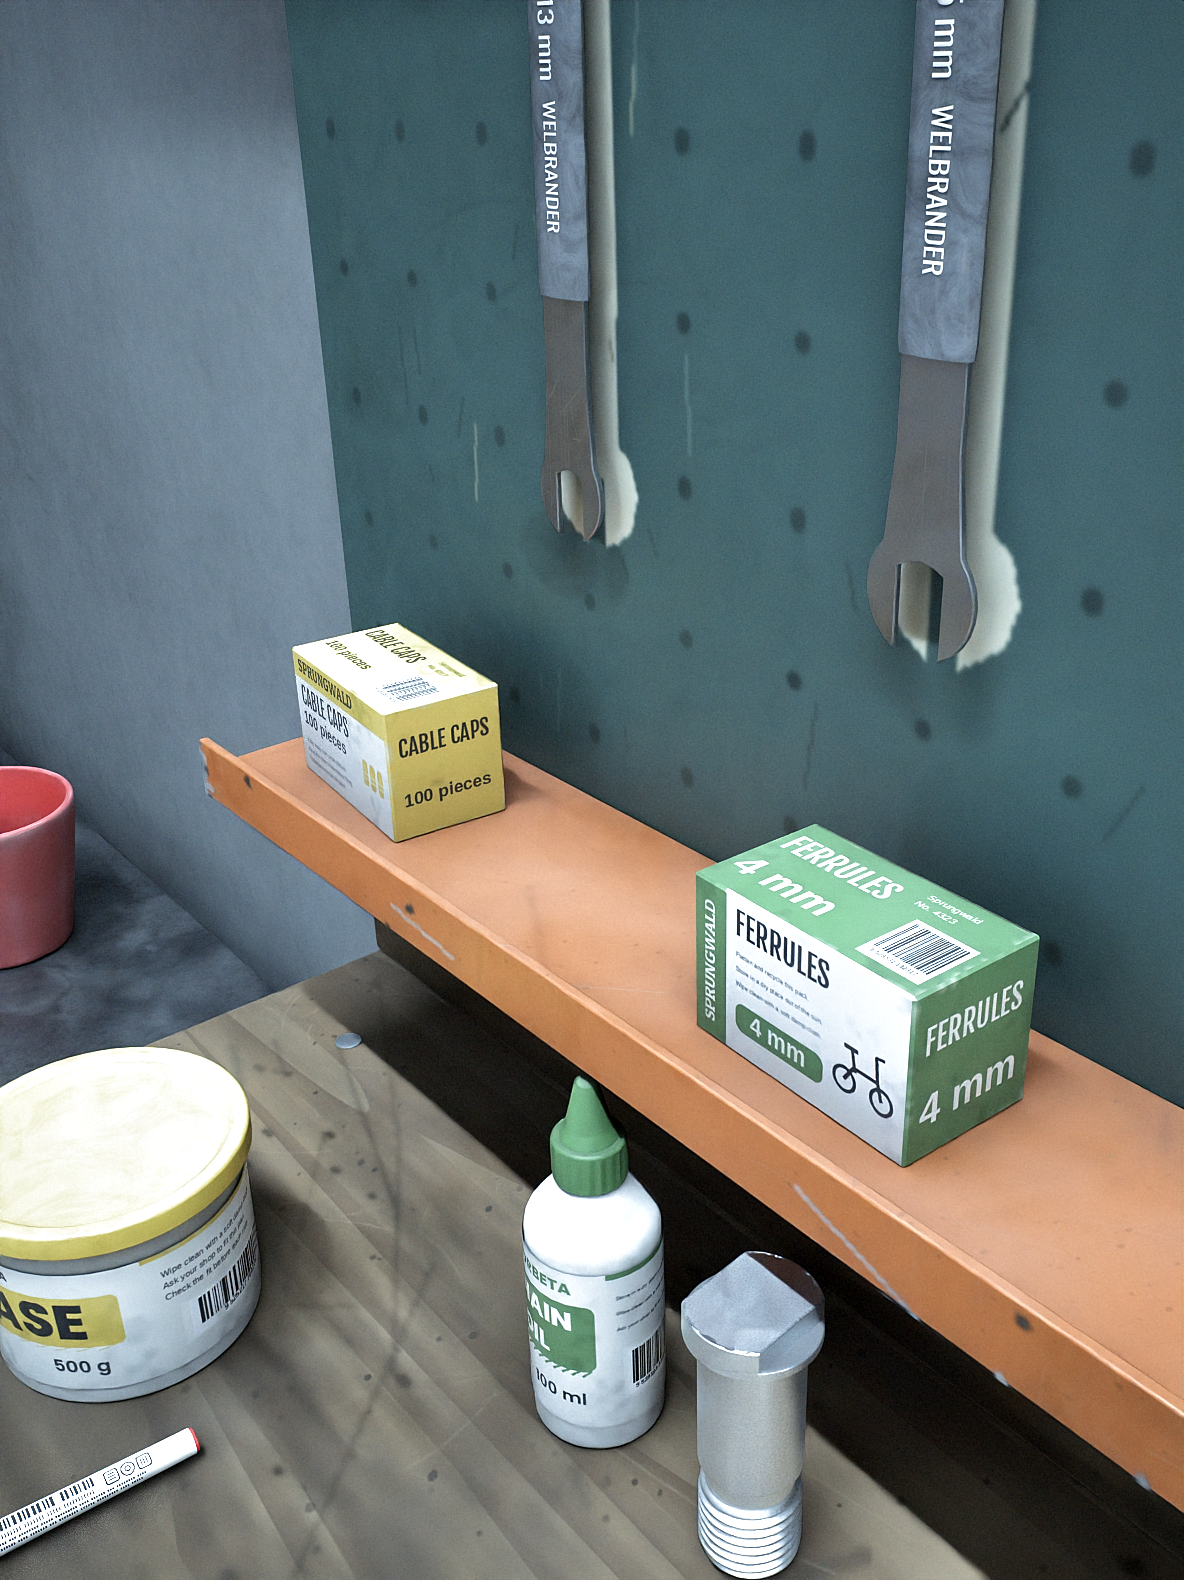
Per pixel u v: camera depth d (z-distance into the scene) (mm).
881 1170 381
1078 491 370
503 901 507
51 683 1157
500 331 535
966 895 439
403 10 525
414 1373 516
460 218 534
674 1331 529
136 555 940
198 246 752
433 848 542
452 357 563
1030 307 365
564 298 483
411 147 545
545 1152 616
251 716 873
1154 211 334
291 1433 495
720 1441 418
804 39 394
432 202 544
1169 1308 337
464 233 535
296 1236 578
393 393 603
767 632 472
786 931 392
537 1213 462
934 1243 341
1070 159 346
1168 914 386
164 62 723
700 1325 404
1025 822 414
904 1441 485
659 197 453
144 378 851
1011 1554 448
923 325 376
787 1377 407
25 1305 492
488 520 576
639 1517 463
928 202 365
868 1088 383
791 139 408
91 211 841
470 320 547
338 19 557
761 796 498
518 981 456
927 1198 372
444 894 512
